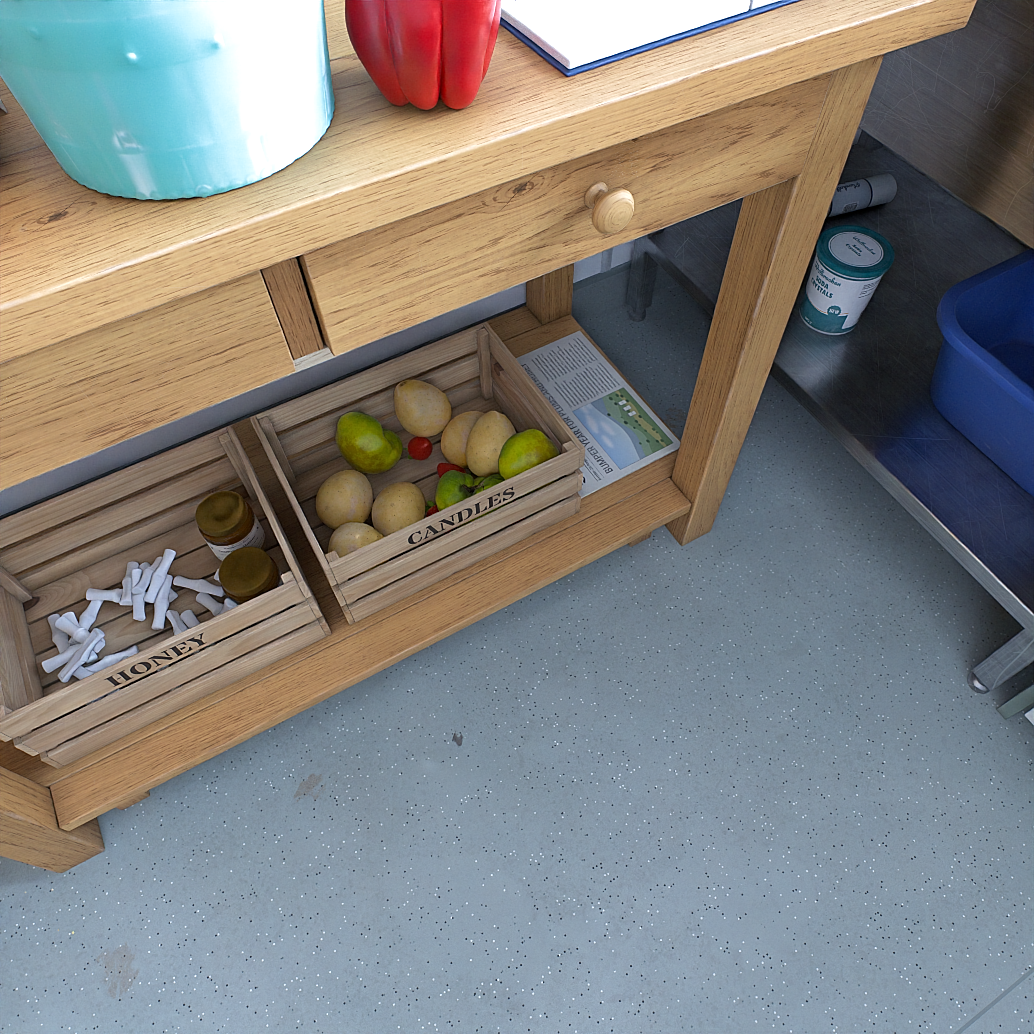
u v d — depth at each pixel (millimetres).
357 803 1012
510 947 919
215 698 967
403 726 1067
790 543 1221
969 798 1005
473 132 448
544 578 1056
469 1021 878
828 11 526
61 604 1029
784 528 1236
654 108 486
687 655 1120
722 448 1019
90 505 985
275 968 908
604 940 922
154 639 1000
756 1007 881
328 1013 883
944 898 940
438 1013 882
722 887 952
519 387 1090
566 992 892
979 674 1057
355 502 1045
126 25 335
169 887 958
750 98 522
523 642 1134
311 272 491
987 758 1033
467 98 452
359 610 1004
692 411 1009
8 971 907
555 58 487
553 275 1248
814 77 587
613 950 916
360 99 469
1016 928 921
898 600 1164
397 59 426
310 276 493
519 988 895
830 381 1140
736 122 581
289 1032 873
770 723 1064
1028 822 987
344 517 1043
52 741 870
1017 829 983
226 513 1000
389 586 1008
